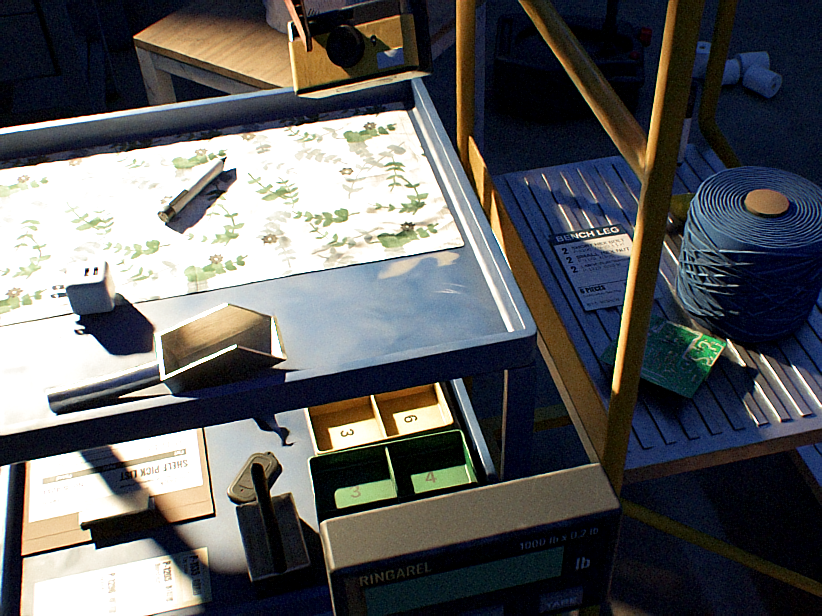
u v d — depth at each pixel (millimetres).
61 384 956
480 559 749
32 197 1169
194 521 1264
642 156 799
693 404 1132
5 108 2620
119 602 1183
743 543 1837
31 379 962
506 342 940
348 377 923
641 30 2876
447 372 949
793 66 3026
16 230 1125
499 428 1840
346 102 1294
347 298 1032
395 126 1255
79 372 967
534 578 781
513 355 955
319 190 1164
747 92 2929
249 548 1180
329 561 728
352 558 728
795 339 1200
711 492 1920
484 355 945
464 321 1003
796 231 1119
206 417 916
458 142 1415
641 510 1098
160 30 1526
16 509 1282
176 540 1244
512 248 1274
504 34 2893
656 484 1937
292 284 1050
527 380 984
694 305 1204
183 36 1511
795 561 1807
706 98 1458
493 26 3255
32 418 926
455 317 1007
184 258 1083
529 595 800
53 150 1240
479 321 1002
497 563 755
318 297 1034
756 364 1173
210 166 1175
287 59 1453
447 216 1123
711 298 1180
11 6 2170
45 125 1226
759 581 1780
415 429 1355
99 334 1004
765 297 1146
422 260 1071
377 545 735
